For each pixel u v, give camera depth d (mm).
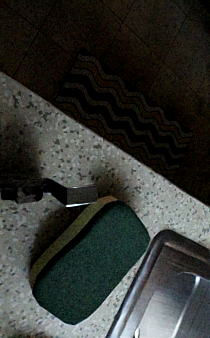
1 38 977
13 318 217
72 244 199
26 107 196
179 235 292
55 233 223
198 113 1511
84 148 224
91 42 1144
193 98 1475
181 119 1457
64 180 168
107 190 241
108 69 1198
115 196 247
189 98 1461
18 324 220
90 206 225
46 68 1071
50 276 192
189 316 592
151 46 1291
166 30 1319
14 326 219
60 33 1075
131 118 1296
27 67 1036
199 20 1409
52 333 237
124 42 1219
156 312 561
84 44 1130
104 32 1165
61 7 1062
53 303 197
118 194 248
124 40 1217
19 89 192
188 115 1477
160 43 1314
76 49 1114
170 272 295
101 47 1169
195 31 1408
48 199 216
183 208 292
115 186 245
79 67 1131
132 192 255
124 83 1245
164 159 1438
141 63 1279
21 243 211
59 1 1054
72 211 228
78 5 1092
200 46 1440
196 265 314
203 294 589
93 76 1168
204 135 1561
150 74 1314
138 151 1347
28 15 1008
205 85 1503
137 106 1302
